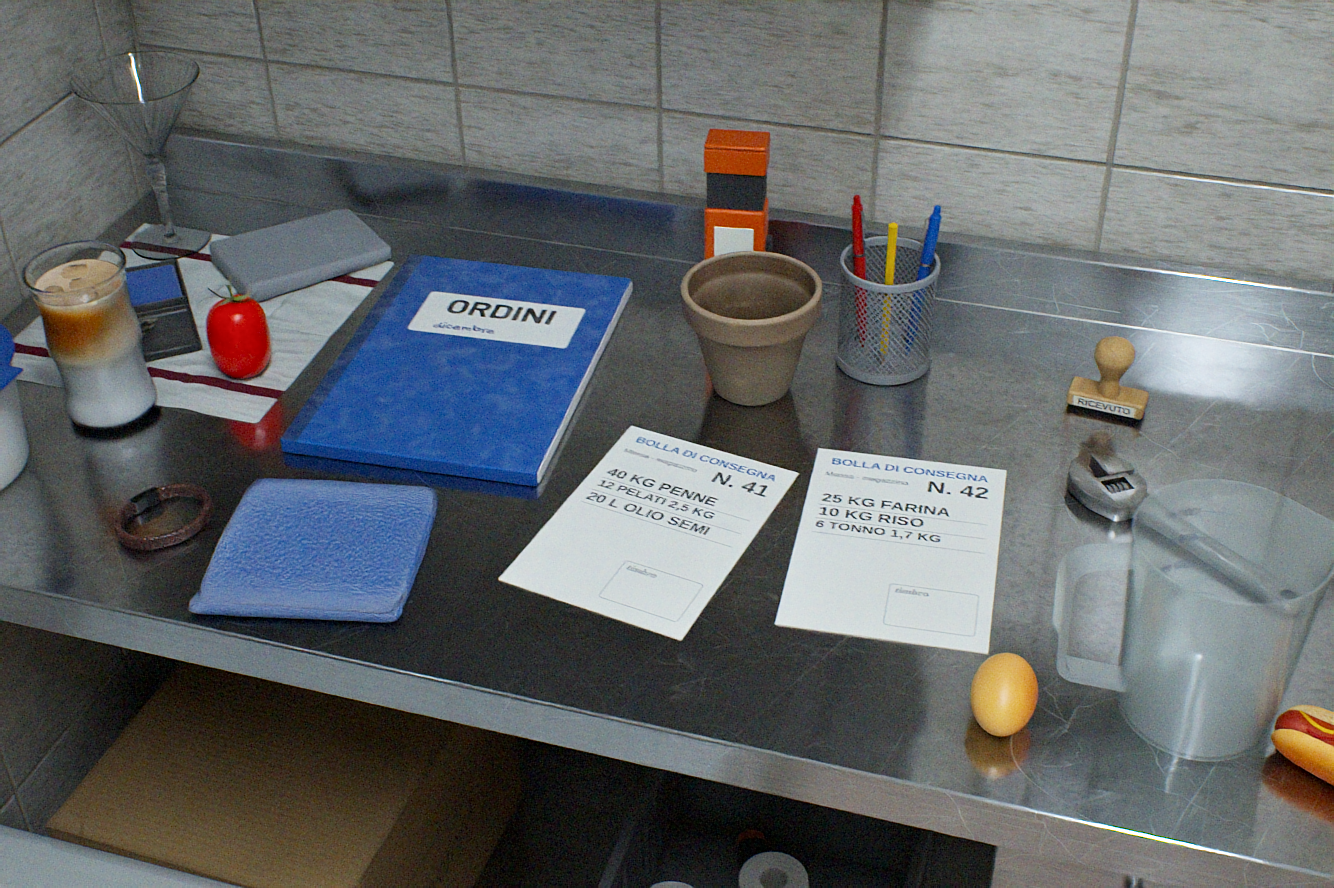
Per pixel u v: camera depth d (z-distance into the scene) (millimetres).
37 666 1690
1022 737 1104
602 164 1590
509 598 1221
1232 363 1445
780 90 1490
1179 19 1348
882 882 1866
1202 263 1463
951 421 1385
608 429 1385
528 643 1183
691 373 1448
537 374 1426
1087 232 1479
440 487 1327
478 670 1163
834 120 1491
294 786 1665
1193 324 1474
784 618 1197
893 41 1432
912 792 1077
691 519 1288
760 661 1165
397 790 1659
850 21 1433
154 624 1215
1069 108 1419
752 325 1327
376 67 1604
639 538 1271
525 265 1597
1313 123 1364
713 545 1263
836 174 1521
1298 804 1055
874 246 1438
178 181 1729
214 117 1697
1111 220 1466
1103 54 1383
